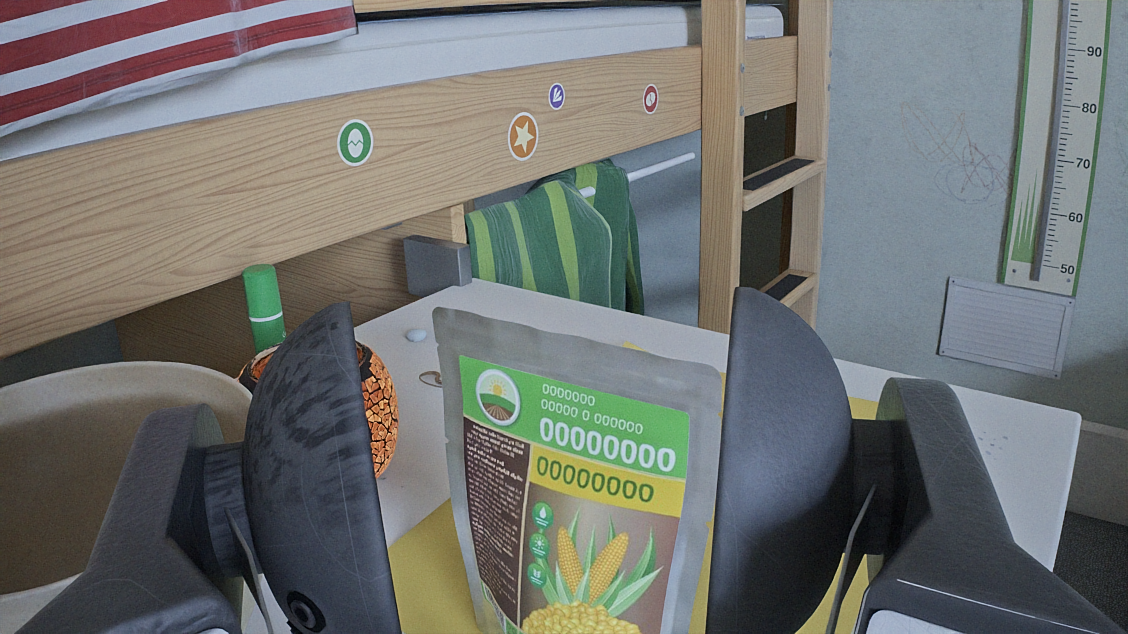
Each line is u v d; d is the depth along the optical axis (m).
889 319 1.624
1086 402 1.410
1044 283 1.394
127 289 0.523
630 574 0.258
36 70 0.429
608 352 0.243
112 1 0.465
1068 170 1.308
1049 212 1.351
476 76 0.761
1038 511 0.373
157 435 0.072
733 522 0.064
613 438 0.251
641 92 1.001
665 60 1.034
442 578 0.358
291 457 0.067
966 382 1.557
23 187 0.451
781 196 1.692
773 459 0.065
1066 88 1.268
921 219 1.521
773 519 0.065
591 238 0.903
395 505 0.415
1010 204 1.394
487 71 0.789
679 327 0.624
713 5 1.071
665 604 0.258
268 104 0.625
